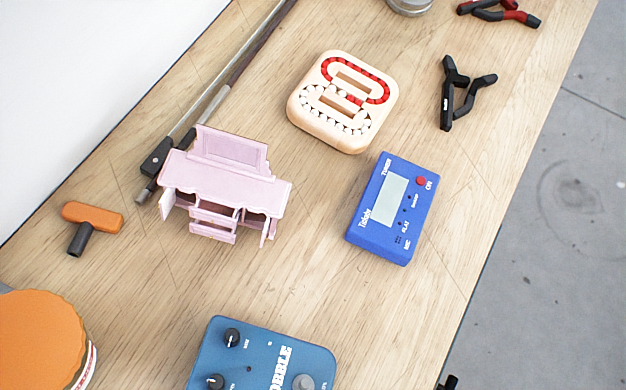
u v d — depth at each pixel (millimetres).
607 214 1737
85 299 548
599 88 1968
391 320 584
